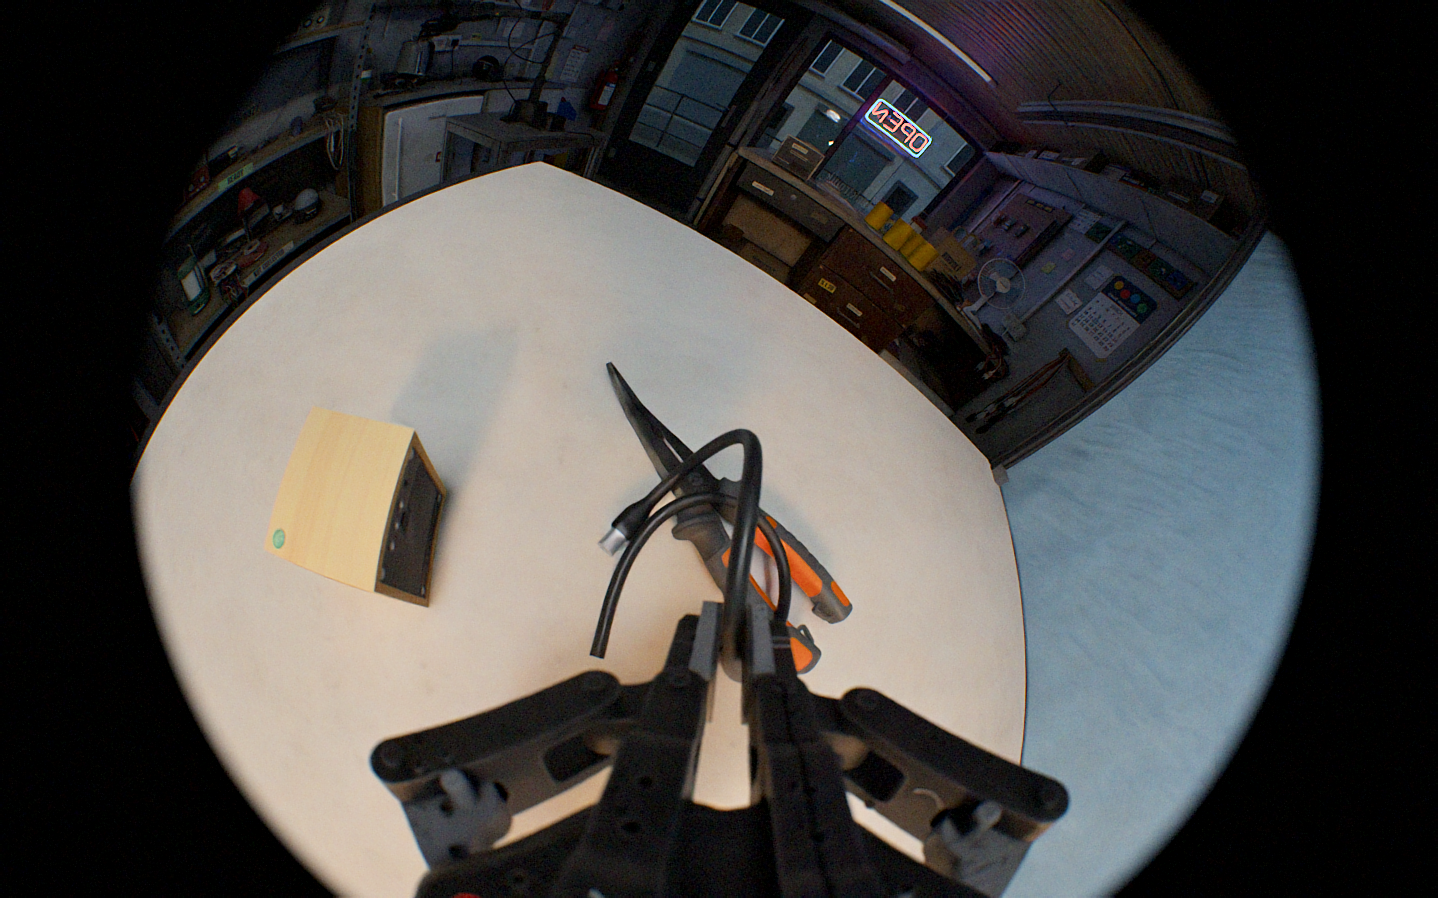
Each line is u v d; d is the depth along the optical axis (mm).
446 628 109
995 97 910
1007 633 324
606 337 251
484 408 175
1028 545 434
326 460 67
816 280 1205
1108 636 211
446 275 201
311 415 67
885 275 1108
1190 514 146
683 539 190
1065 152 711
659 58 1509
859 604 234
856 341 490
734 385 293
